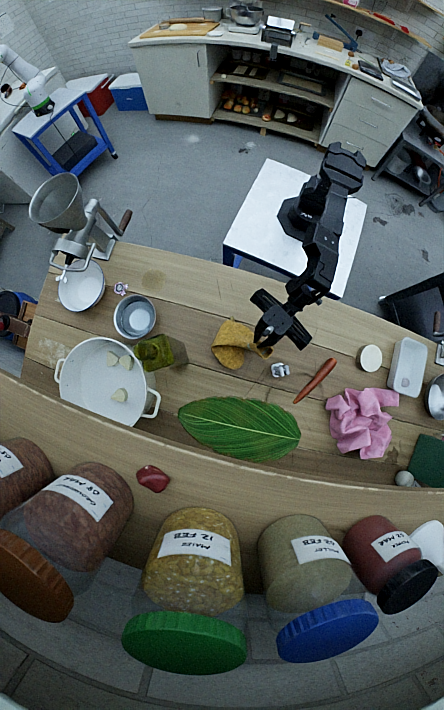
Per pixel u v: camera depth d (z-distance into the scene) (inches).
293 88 44.98
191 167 64.64
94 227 23.66
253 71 44.97
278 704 2.91
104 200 64.25
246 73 45.21
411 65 26.69
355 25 22.15
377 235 63.76
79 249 20.91
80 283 27.88
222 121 65.62
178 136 65.30
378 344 27.69
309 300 18.29
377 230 63.84
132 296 25.67
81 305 27.43
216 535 8.54
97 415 11.50
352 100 39.09
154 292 27.94
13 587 3.63
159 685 3.61
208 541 7.99
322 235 16.30
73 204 16.67
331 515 10.76
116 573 9.74
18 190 53.60
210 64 40.49
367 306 62.82
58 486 7.57
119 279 28.02
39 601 3.63
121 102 61.40
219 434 27.22
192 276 28.01
